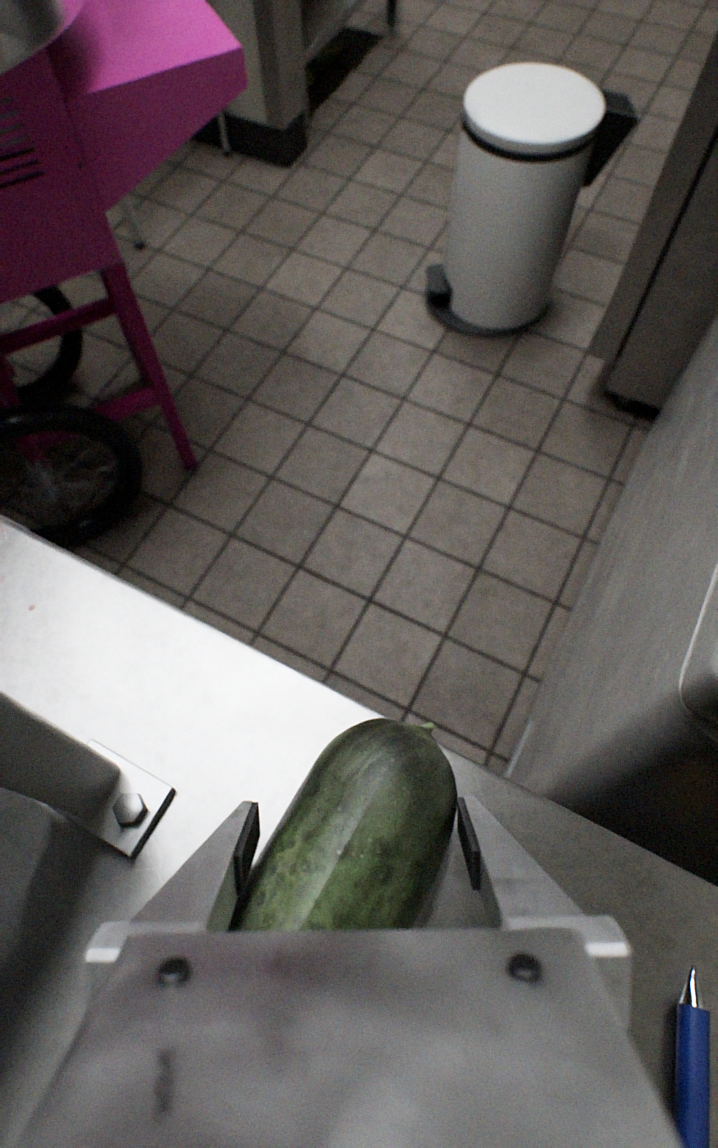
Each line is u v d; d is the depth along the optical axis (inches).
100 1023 4.39
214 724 10.40
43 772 7.96
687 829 19.27
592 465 55.07
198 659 10.88
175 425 51.45
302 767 10.06
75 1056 4.14
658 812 19.31
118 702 10.61
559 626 48.98
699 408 30.92
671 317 47.51
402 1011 4.38
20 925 9.25
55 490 47.21
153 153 34.98
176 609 11.31
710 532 17.99
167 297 65.46
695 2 85.69
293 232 69.00
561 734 27.14
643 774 17.61
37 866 9.58
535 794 9.81
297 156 74.11
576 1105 3.68
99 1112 3.76
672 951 8.85
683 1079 8.00
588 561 51.22
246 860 7.65
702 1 85.74
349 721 10.34
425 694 47.09
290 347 61.99
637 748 17.09
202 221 70.26
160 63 32.46
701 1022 8.18
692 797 17.17
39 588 11.55
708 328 46.84
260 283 65.86
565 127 47.01
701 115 37.20
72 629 11.19
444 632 49.09
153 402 48.70
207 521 54.00
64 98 31.53
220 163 74.48
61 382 58.88
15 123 31.17
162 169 74.37
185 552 52.81
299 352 61.68
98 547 53.29
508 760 44.90
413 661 48.19
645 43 81.98
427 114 77.14
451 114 76.98
